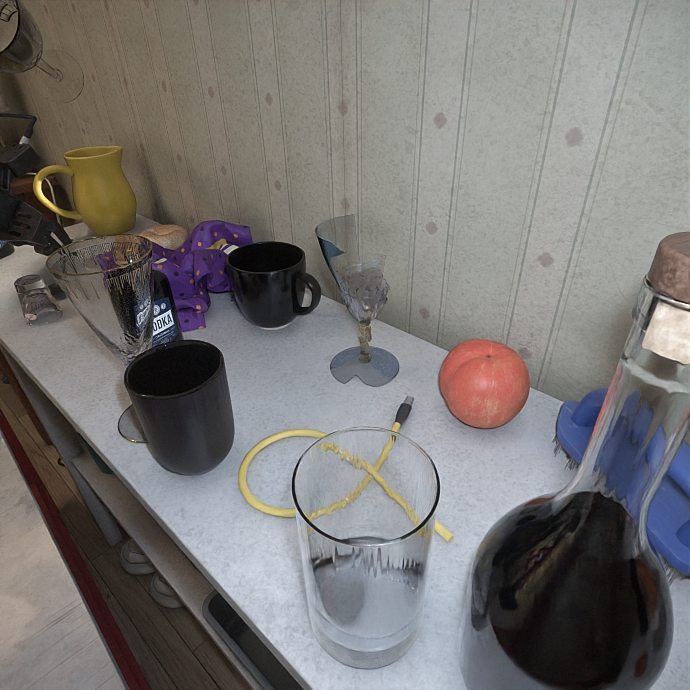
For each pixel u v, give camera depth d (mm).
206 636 1061
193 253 630
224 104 681
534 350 507
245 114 660
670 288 139
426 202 520
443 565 348
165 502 399
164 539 894
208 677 995
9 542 472
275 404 497
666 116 347
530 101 405
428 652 301
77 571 1036
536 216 444
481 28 406
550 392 516
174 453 384
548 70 386
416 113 482
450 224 511
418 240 550
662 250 141
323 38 519
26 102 1209
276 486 410
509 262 483
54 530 1122
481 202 476
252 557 357
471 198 481
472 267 515
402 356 561
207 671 1004
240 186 740
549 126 403
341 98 537
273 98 610
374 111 515
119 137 945
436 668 293
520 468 420
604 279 426
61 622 408
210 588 815
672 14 321
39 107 1164
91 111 980
